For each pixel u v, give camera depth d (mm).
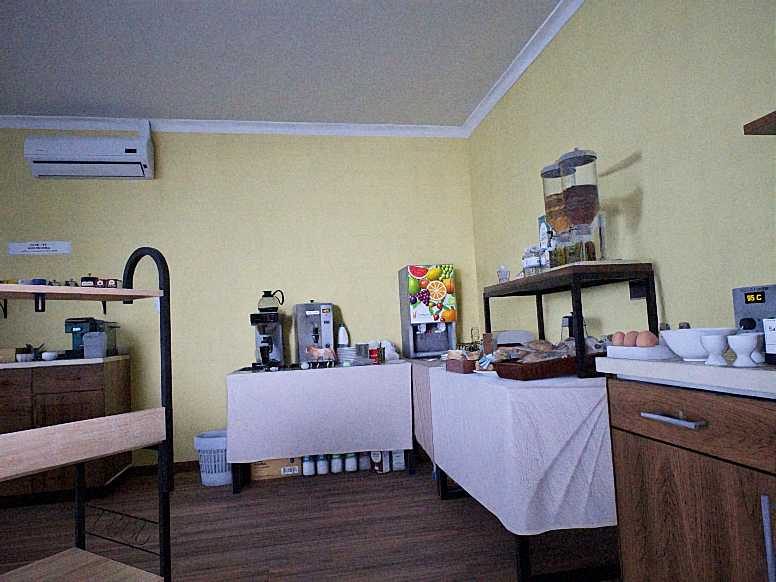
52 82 3307
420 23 2875
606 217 2521
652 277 2133
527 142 3331
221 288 3979
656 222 2174
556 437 1902
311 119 4088
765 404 938
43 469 1072
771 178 1645
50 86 3356
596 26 2542
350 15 2768
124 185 3906
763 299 1332
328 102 3802
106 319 3808
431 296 3882
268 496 3136
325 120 4122
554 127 2984
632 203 2323
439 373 2782
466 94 3789
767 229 1665
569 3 2723
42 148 3637
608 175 2492
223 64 3197
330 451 3329
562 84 2878
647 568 1281
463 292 4342
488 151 3996
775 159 1629
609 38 2443
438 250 4330
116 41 2895
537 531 1828
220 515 2844
